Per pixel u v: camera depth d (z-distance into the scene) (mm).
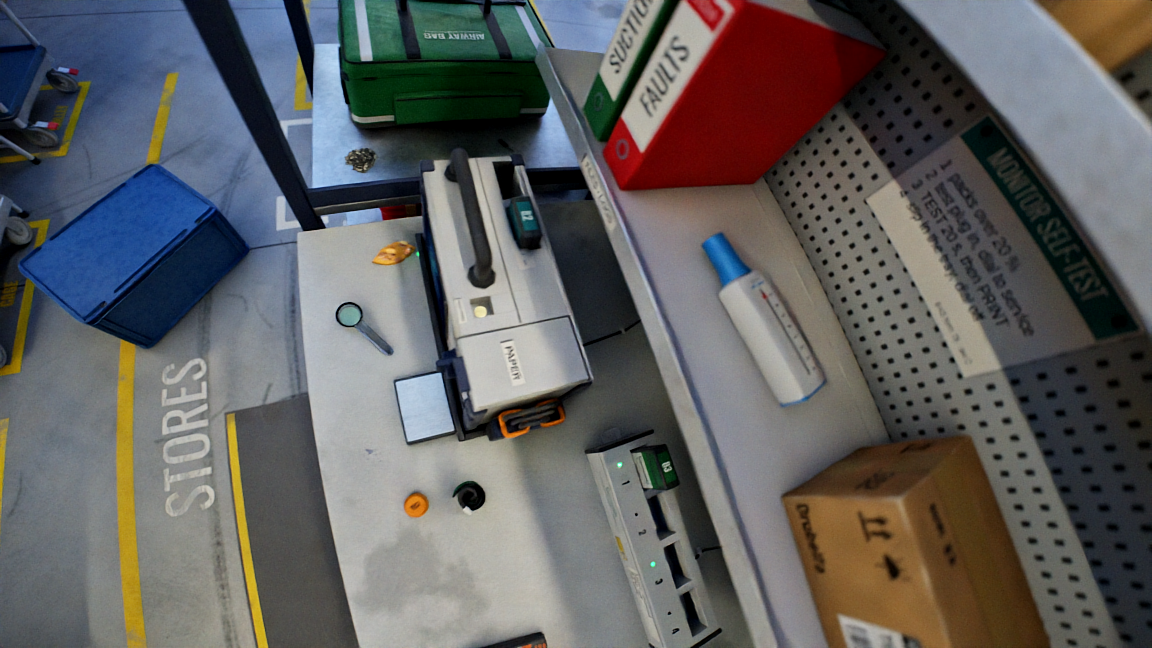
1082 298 249
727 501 327
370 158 781
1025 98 126
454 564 579
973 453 289
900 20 330
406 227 784
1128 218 105
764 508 344
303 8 763
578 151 467
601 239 926
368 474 593
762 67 303
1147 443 219
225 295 1379
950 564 232
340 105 815
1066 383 267
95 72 1510
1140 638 219
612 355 817
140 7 1737
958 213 327
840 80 348
